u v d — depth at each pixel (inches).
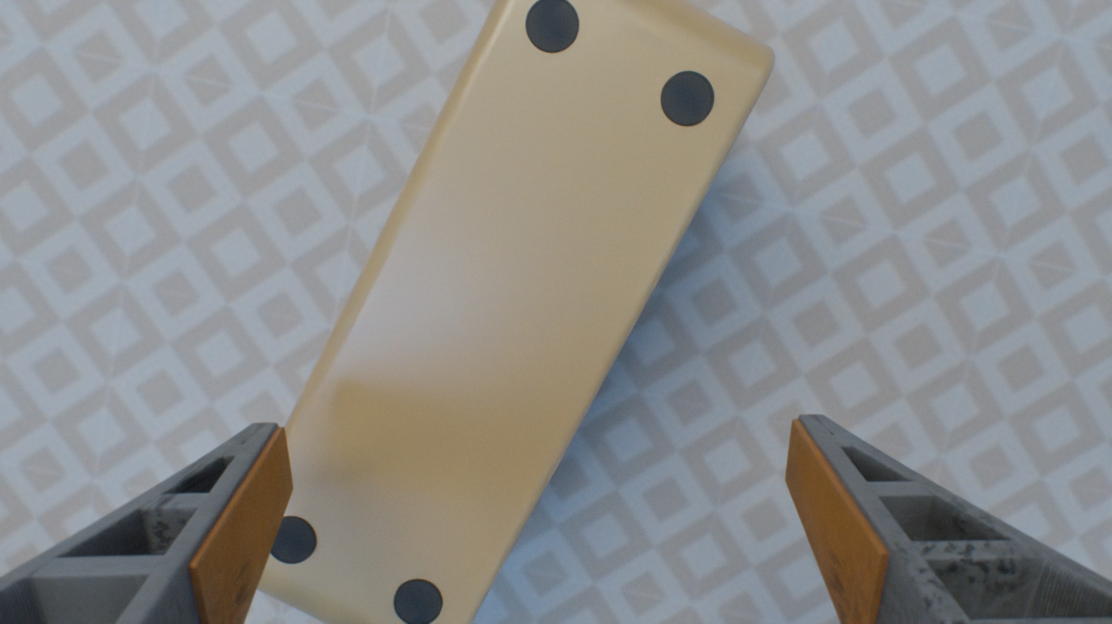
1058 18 8.66
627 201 5.91
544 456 6.17
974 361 9.17
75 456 9.39
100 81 8.82
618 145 5.85
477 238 5.95
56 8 8.72
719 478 9.37
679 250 9.02
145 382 9.27
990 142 8.84
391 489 6.21
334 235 9.03
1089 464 9.32
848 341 9.15
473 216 5.93
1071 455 9.31
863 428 9.28
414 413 6.13
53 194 8.99
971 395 9.22
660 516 9.44
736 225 8.98
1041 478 9.35
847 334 9.14
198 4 8.70
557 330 6.04
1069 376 9.18
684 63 5.77
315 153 8.91
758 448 9.32
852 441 5.02
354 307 6.04
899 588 3.89
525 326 6.03
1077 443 9.29
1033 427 9.27
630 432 9.31
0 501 9.47
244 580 4.56
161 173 8.95
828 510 4.72
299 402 6.18
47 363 9.24
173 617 3.78
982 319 9.10
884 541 4.06
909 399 9.23
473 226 5.94
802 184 8.92
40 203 9.00
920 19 8.67
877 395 9.23
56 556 3.95
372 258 6.02
